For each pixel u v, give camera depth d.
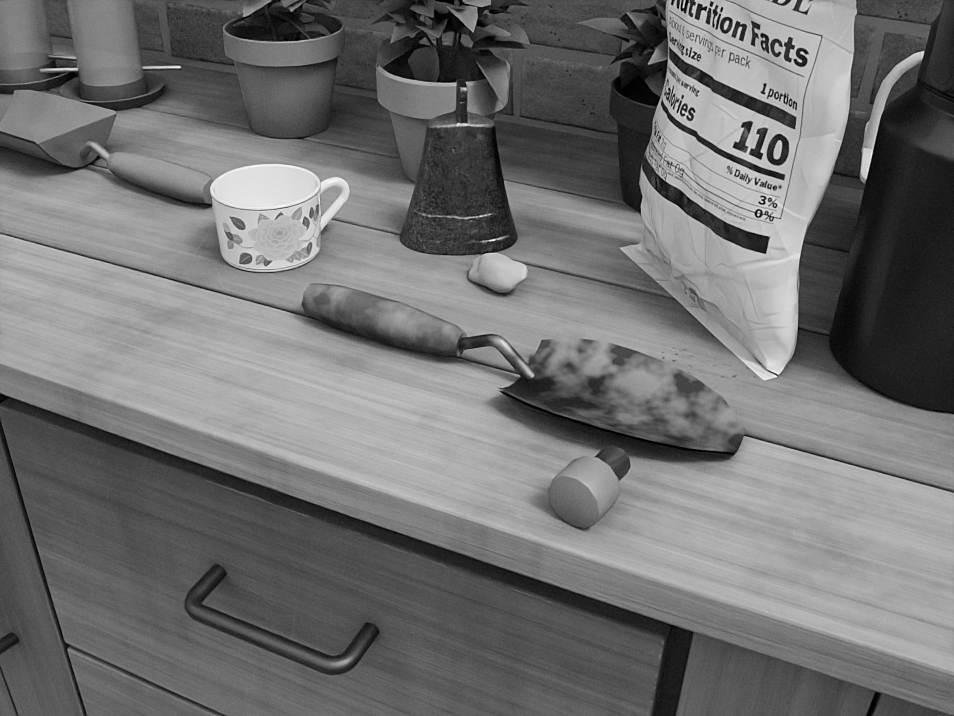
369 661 0.679
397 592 0.631
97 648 0.831
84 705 0.895
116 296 0.724
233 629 0.651
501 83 0.845
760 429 0.614
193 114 1.042
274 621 0.702
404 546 0.612
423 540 0.564
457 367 0.660
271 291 0.736
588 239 0.823
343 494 0.572
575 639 0.586
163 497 0.685
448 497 0.553
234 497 0.652
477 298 0.737
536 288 0.752
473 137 0.758
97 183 0.890
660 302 0.740
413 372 0.654
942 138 0.563
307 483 0.580
